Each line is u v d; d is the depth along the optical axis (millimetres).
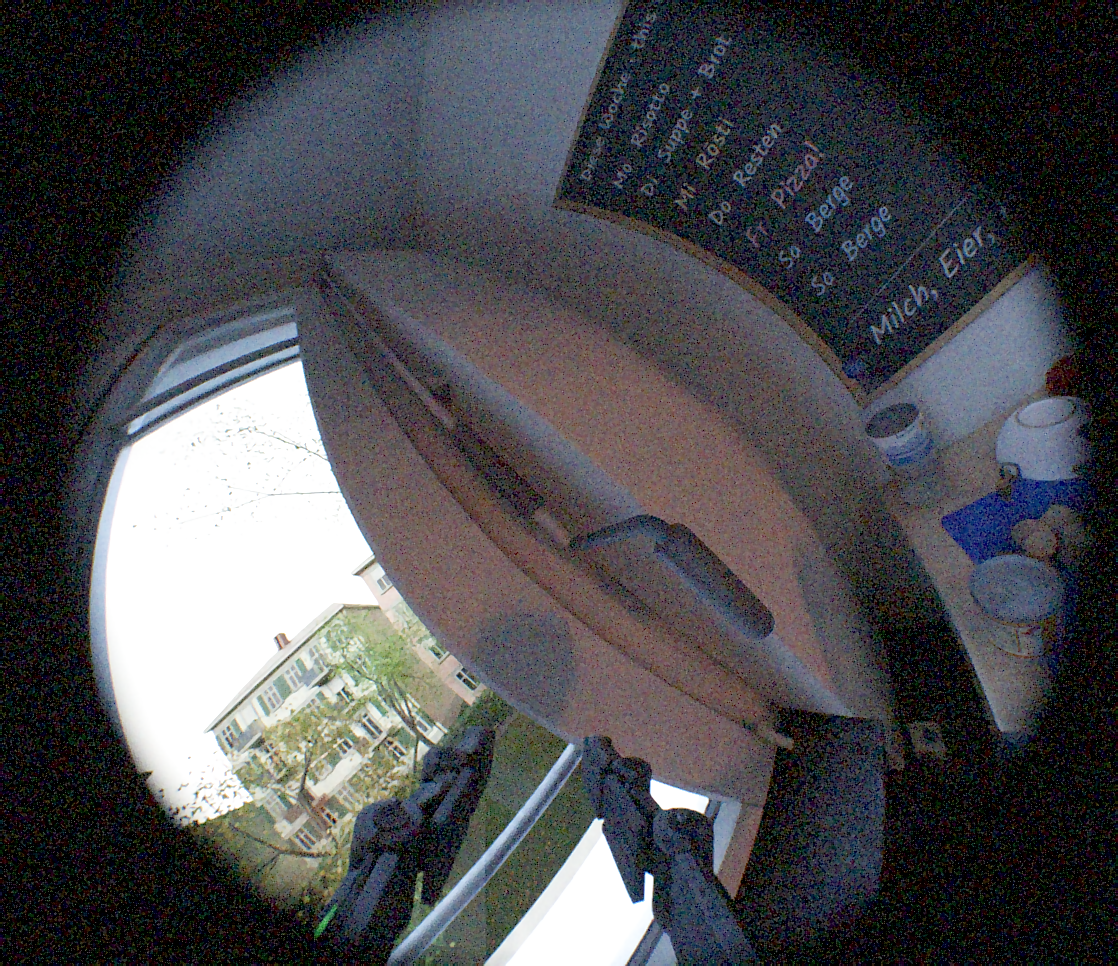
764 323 256
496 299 292
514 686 120
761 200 125
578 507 183
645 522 97
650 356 403
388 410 204
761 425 365
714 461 224
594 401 185
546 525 163
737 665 180
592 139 150
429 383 188
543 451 167
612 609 201
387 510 152
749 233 171
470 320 204
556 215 307
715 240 208
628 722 125
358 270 231
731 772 101
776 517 231
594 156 177
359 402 191
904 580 212
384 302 193
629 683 147
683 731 127
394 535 145
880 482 221
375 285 199
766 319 249
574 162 196
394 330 220
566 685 132
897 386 141
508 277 488
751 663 160
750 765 106
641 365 324
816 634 136
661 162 149
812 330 202
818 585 195
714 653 195
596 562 228
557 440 149
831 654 129
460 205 362
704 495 173
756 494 235
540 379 174
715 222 187
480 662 122
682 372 415
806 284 168
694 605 163
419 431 226
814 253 131
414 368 244
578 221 300
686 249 245
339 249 335
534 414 147
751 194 126
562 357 219
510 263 452
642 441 178
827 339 192
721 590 82
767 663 142
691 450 211
